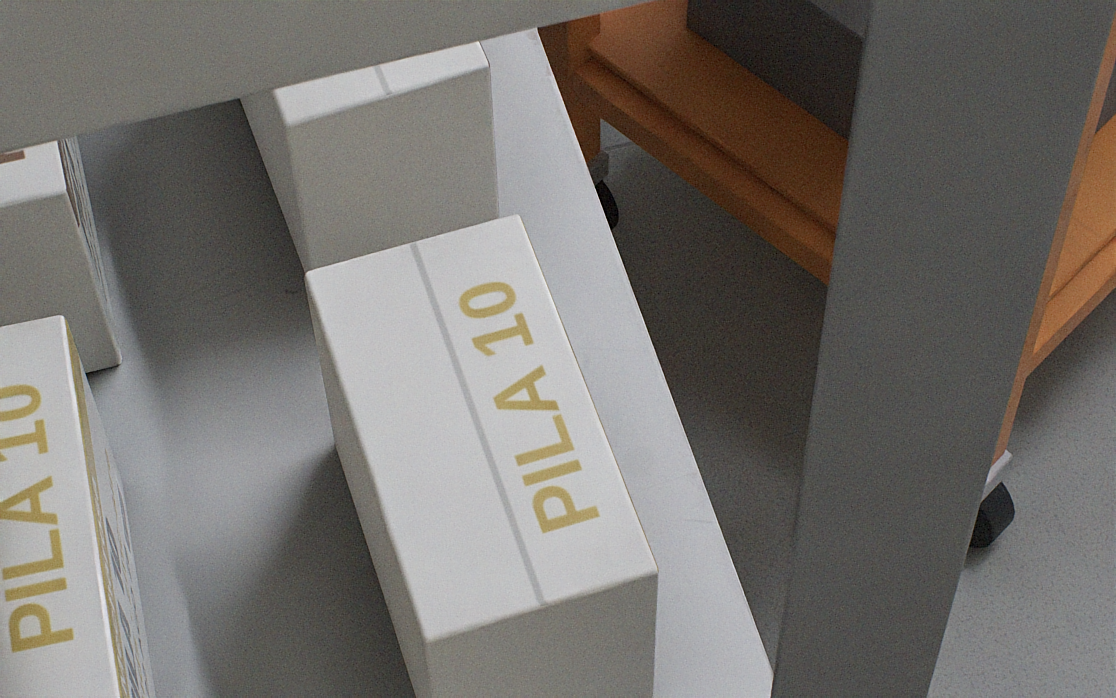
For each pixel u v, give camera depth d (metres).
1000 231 0.323
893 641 0.429
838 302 0.327
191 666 0.585
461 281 0.550
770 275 1.724
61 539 0.517
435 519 0.517
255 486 0.612
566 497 0.520
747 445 1.650
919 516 0.389
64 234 0.579
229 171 0.665
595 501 0.519
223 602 0.595
